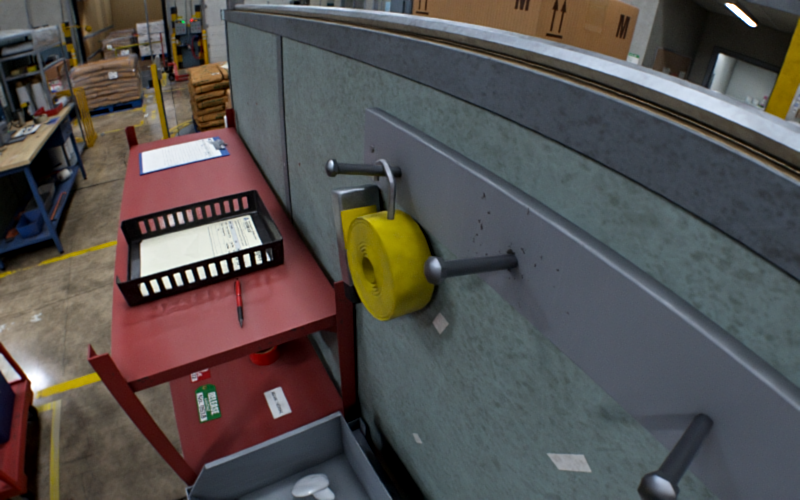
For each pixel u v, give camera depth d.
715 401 0.181
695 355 0.189
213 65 4.730
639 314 0.217
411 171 0.399
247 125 1.292
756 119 0.160
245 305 0.694
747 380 0.163
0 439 1.150
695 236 0.191
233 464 0.657
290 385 1.009
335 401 0.987
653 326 0.210
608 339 0.242
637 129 0.200
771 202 0.147
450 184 0.349
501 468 0.433
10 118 2.695
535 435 0.362
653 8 3.350
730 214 0.167
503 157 0.307
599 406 0.282
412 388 0.599
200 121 4.462
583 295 0.252
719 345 0.176
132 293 0.632
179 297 0.687
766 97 4.991
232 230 0.879
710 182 0.172
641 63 3.699
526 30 0.476
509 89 0.274
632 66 0.216
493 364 0.395
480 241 0.334
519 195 0.291
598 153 0.228
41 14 6.536
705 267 0.190
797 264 0.142
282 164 0.950
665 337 0.204
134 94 6.009
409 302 0.418
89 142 4.499
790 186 0.138
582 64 0.241
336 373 1.037
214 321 0.651
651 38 3.546
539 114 0.258
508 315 0.355
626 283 0.221
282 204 1.060
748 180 0.155
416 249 0.408
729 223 0.169
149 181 1.062
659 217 0.208
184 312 0.658
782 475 0.148
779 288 0.155
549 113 0.251
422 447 0.637
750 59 3.703
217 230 0.873
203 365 0.591
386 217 0.424
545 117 0.255
